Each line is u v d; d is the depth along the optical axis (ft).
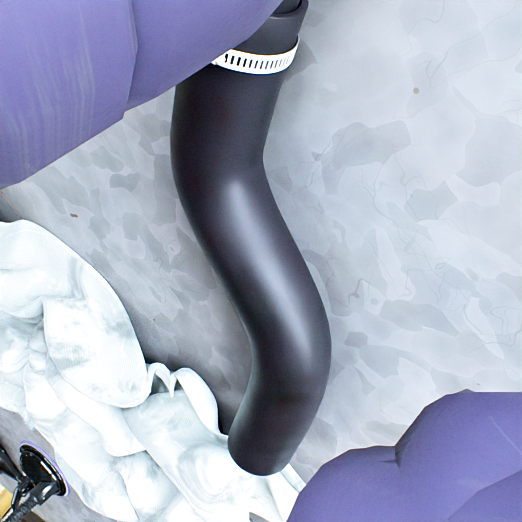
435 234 0.916
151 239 1.337
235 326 1.321
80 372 1.486
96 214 1.410
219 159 0.893
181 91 0.857
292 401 1.107
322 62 0.881
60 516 2.765
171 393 1.448
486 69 0.759
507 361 0.959
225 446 1.523
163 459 1.442
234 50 0.774
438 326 1.001
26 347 1.849
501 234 0.856
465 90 0.786
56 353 1.497
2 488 4.362
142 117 1.156
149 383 1.456
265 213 0.975
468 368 1.010
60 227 1.530
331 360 1.196
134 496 1.719
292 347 1.035
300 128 0.960
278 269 0.992
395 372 1.111
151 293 1.446
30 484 2.503
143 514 1.742
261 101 0.843
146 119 1.153
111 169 1.292
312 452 1.391
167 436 1.454
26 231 1.604
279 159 1.016
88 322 1.542
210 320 1.363
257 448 1.232
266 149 1.021
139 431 1.483
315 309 1.042
